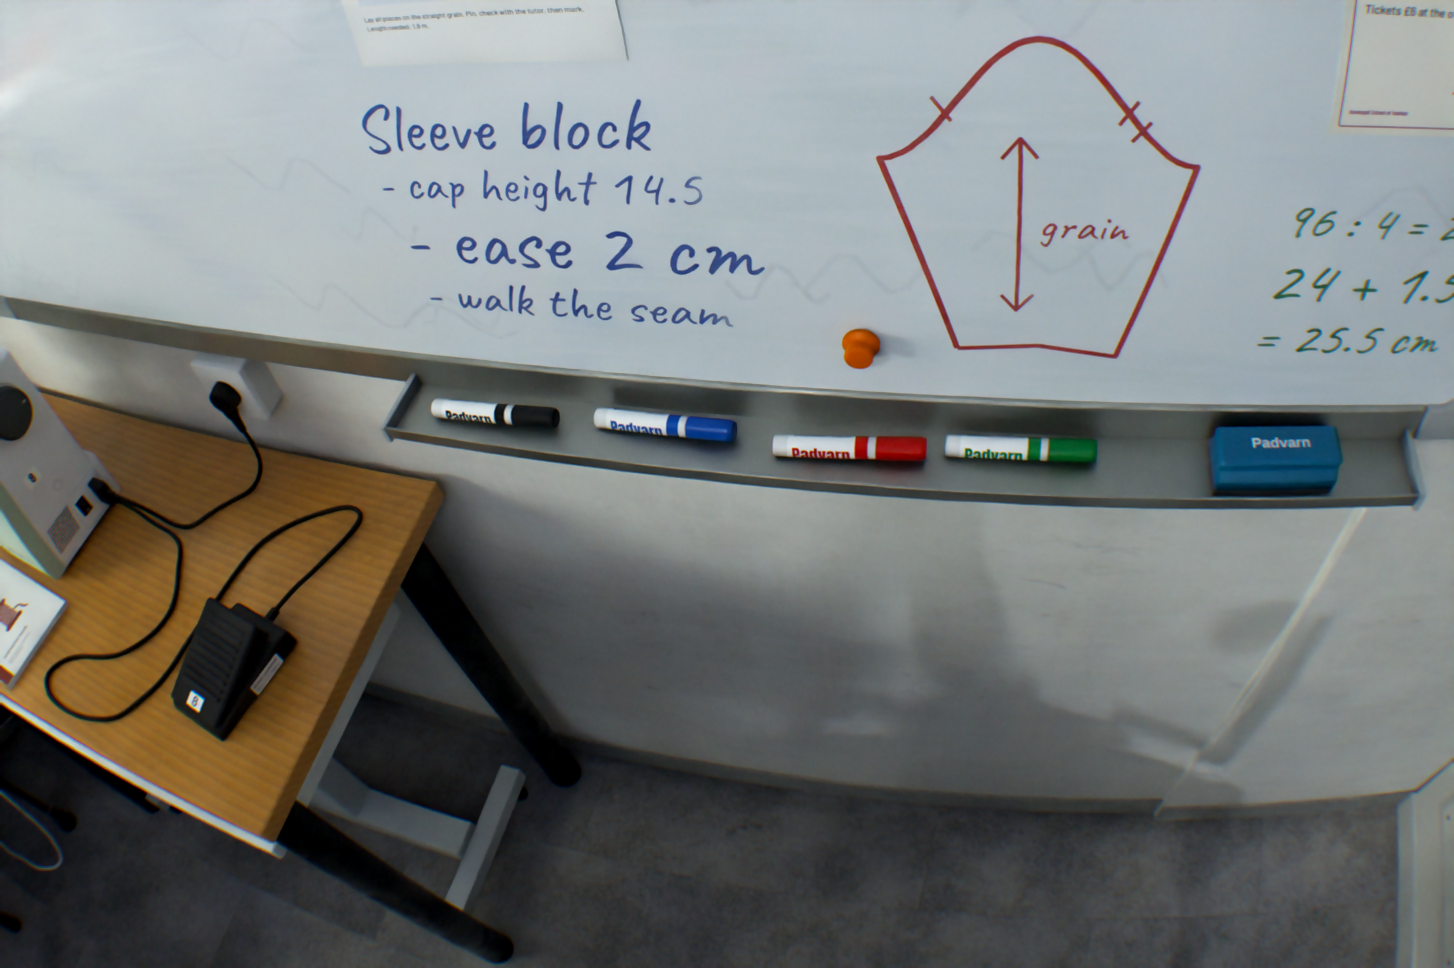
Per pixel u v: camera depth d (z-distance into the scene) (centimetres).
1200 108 54.6
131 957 136.1
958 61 58.3
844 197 67.5
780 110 64.6
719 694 134.3
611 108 68.4
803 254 71.8
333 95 75.2
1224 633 93.8
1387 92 48.7
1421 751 100.8
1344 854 111.4
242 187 85.8
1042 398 74.0
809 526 99.4
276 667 93.2
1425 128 48.9
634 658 133.3
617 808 158.0
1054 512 87.6
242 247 91.7
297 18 71.2
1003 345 71.6
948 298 70.4
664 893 142.8
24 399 100.9
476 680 134.4
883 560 100.0
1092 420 73.3
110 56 80.2
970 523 92.0
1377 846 109.5
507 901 145.3
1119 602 94.5
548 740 151.6
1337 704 96.3
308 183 82.7
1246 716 102.6
